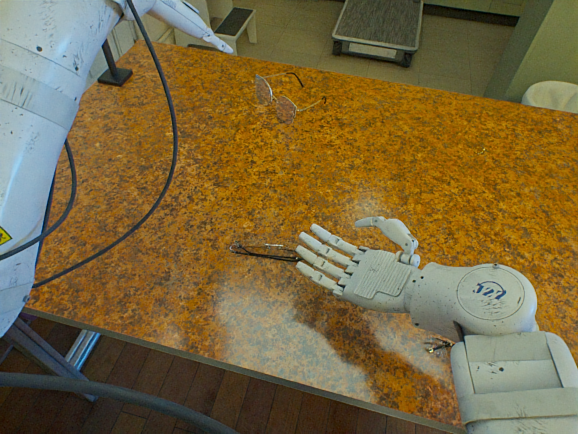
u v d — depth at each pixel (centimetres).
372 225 53.3
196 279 61.5
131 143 80.9
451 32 276.0
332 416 117.9
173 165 37.6
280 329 56.8
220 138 82.9
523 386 33.8
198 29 51.4
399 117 89.6
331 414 118.3
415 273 46.6
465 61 251.6
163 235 66.6
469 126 88.4
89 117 85.8
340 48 243.6
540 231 70.0
